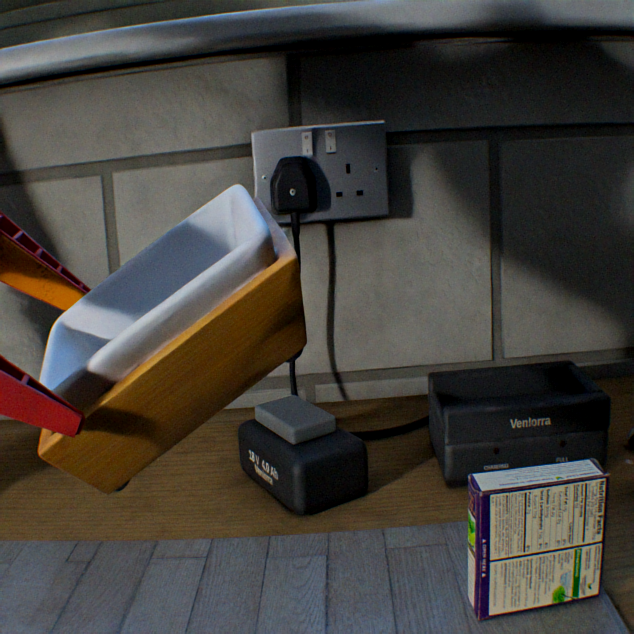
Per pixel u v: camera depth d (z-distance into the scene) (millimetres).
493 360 843
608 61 777
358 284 831
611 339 830
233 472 680
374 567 500
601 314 825
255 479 646
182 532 575
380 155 767
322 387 853
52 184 825
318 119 803
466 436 597
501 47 781
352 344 842
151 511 614
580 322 828
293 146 769
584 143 794
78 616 463
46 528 591
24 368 863
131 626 452
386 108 798
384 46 790
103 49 754
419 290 829
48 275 361
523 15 731
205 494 639
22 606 475
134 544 555
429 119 798
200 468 694
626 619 408
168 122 809
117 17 876
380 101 797
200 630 445
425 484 621
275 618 453
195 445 751
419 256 823
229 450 732
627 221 806
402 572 490
